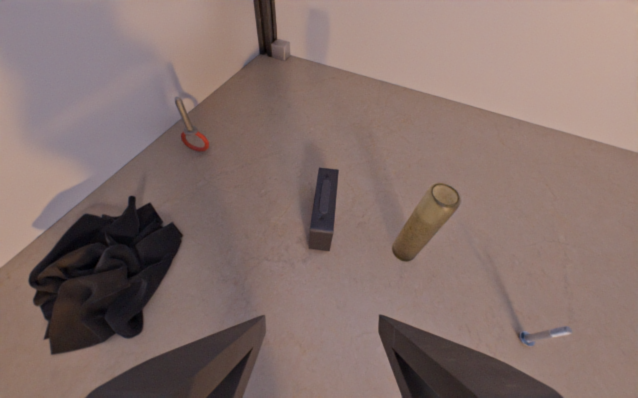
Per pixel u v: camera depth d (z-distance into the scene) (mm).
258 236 419
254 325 117
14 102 320
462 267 410
